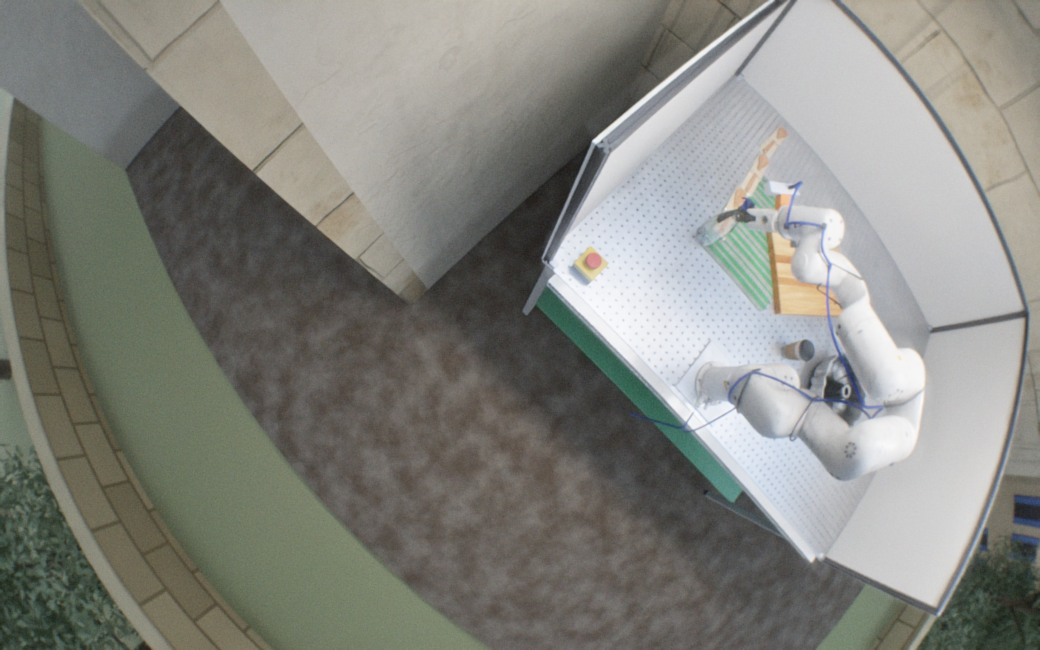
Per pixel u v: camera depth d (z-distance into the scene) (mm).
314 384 1845
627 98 1835
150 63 257
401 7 491
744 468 938
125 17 189
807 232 565
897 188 879
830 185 1103
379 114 683
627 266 1018
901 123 714
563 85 1196
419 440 1821
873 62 665
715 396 891
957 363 800
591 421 1859
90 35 1042
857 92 793
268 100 454
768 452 946
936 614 340
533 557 1739
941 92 528
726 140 1103
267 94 443
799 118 1079
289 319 1892
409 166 928
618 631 1664
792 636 1620
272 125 498
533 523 1770
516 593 1701
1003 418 479
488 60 791
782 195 658
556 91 1198
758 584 1707
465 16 611
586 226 1032
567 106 1382
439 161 1024
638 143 733
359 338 1890
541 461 1822
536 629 1664
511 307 1936
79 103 1291
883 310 1033
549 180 2052
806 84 948
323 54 464
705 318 1003
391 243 1199
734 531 1770
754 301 1015
